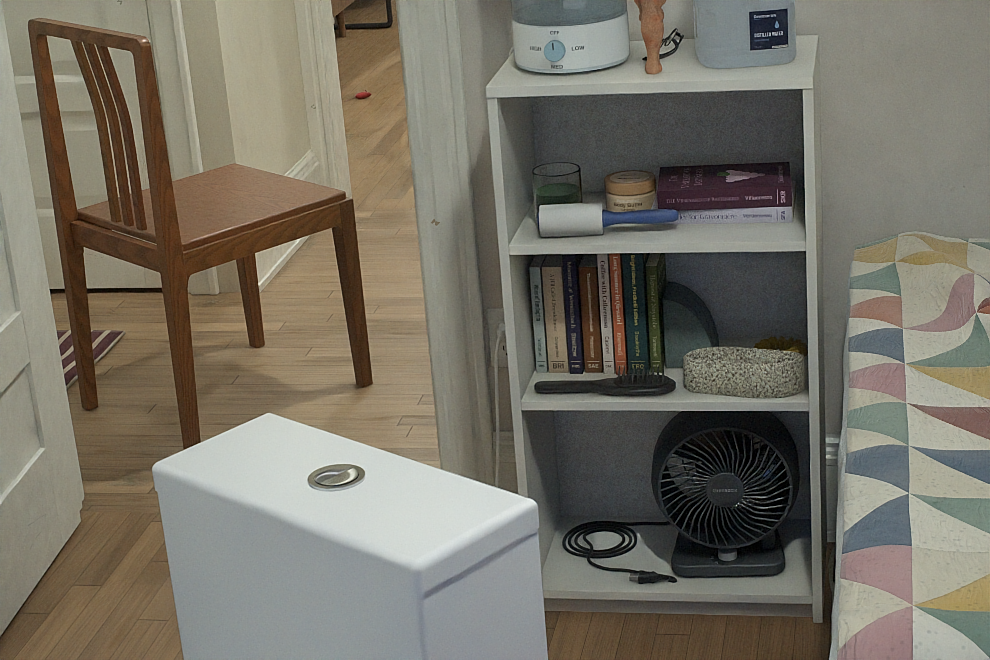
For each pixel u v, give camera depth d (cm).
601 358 320.3
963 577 204.0
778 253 324.5
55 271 506.7
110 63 385.0
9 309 343.1
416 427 406.5
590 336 319.2
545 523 334.5
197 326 476.6
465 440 349.9
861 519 218.4
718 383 307.3
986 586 201.8
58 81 486.6
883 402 247.7
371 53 763.4
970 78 310.5
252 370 445.2
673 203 303.9
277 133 519.2
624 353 318.2
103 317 488.5
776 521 319.1
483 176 332.4
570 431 344.0
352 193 577.3
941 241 304.7
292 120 532.4
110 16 477.4
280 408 422.2
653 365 312.6
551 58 293.4
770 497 330.9
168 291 388.5
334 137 548.6
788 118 315.7
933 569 205.7
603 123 321.9
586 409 310.5
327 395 427.2
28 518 346.5
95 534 369.4
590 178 325.9
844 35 311.8
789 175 306.1
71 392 440.9
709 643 313.2
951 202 318.6
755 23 288.9
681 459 341.9
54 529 359.1
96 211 415.3
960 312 272.9
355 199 571.1
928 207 319.7
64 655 325.7
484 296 340.6
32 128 493.3
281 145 522.6
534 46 295.8
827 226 324.2
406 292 488.5
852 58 313.0
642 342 316.8
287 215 405.4
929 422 241.8
